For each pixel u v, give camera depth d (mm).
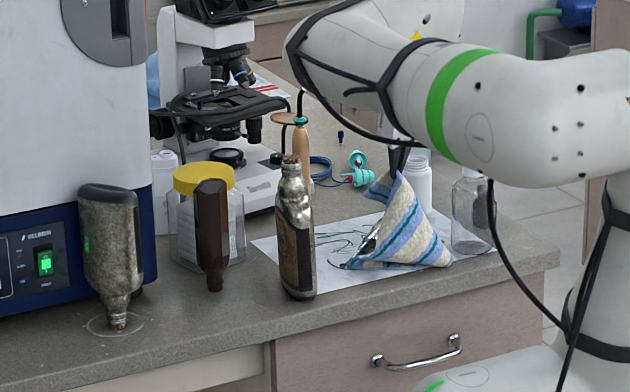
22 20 2008
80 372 2065
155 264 2229
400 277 2289
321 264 2333
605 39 3803
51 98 2062
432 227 2317
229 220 2326
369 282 2276
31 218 2110
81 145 2104
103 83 2089
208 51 2454
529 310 2418
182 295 2250
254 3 2418
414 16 1954
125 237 2085
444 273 2297
